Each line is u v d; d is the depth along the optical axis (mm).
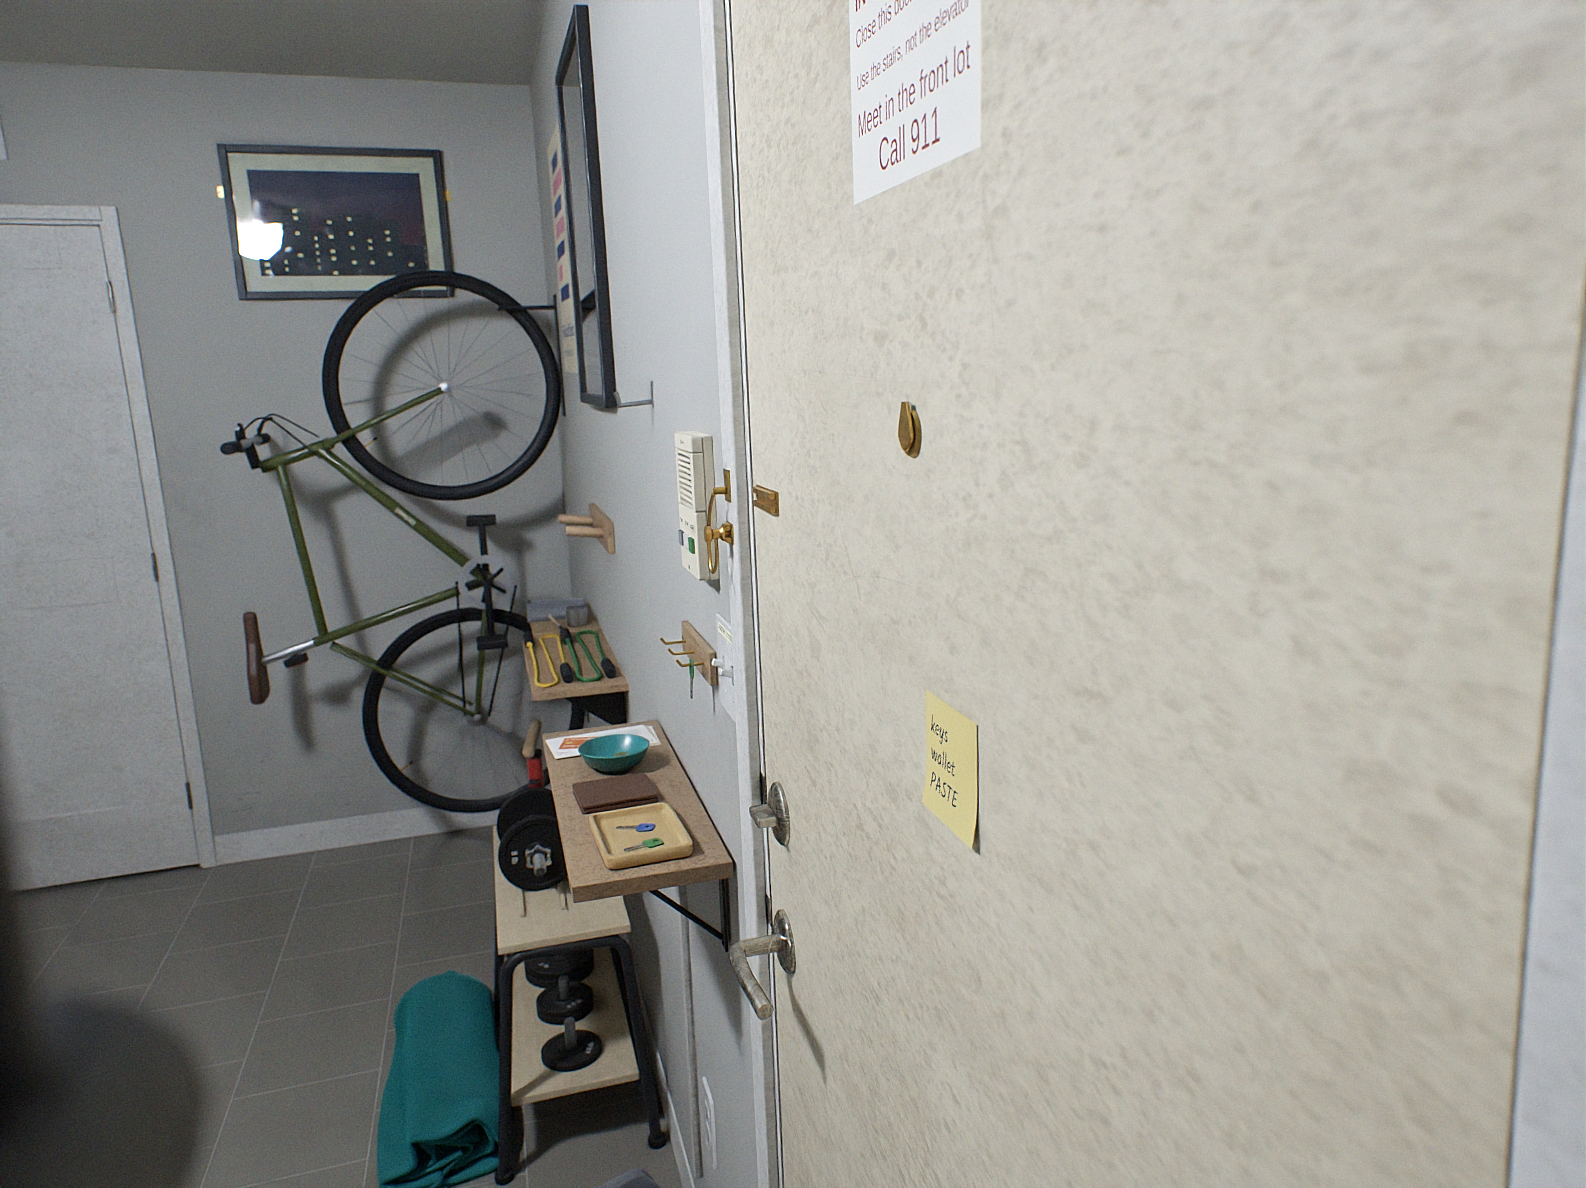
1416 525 327
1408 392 326
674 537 1609
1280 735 391
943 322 635
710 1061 1713
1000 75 546
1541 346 286
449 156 3510
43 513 3389
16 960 85
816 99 819
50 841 3549
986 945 656
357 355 3537
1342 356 349
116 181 3285
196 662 3568
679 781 1637
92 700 3515
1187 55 409
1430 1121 345
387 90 3432
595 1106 2401
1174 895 463
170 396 3417
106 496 3420
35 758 3501
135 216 3312
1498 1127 321
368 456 3264
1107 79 459
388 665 3384
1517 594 298
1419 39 313
